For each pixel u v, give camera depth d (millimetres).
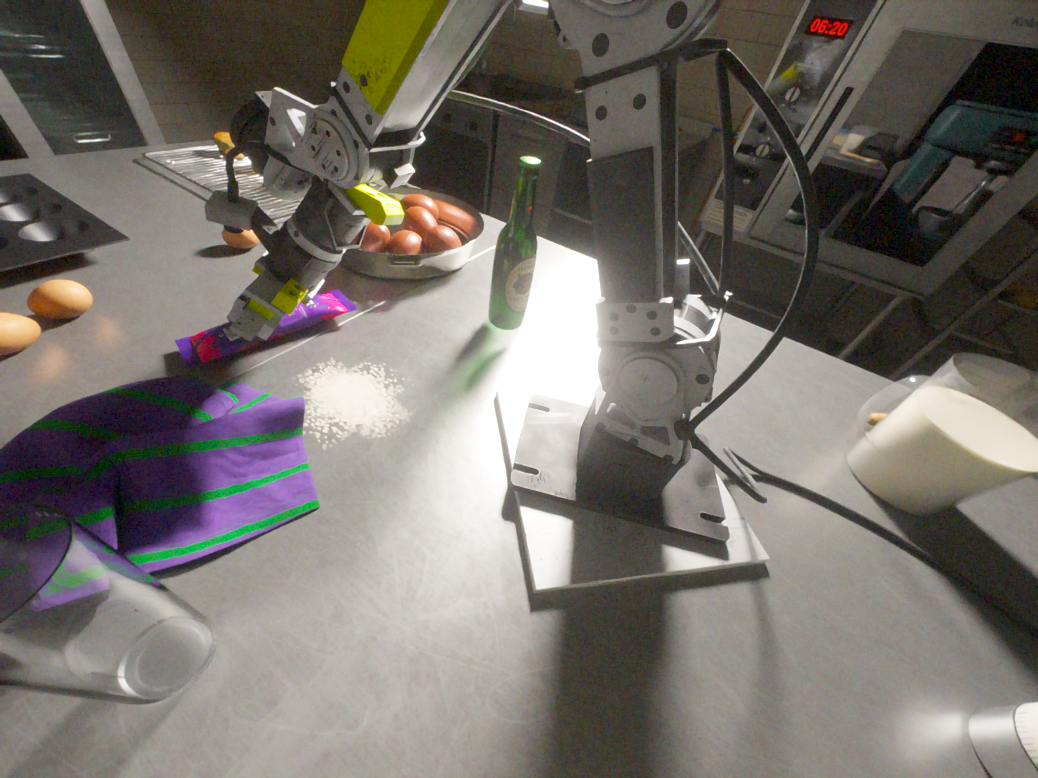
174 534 299
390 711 245
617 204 220
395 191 767
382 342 504
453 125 2152
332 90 267
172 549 293
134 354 433
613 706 262
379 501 346
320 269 402
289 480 346
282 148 323
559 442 397
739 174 1497
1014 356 1569
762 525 380
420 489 360
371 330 519
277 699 242
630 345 266
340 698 247
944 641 322
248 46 2419
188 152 865
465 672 265
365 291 584
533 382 487
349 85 263
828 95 1257
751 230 1569
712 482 386
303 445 375
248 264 596
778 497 407
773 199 1476
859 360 1996
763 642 303
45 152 1490
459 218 763
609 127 204
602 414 318
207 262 585
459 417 429
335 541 316
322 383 438
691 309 276
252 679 248
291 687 247
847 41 1176
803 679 288
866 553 373
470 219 738
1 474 303
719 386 530
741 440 461
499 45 2462
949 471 365
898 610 336
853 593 342
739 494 403
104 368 413
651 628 300
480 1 227
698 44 169
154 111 2214
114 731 223
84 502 272
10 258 478
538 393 460
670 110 219
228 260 597
